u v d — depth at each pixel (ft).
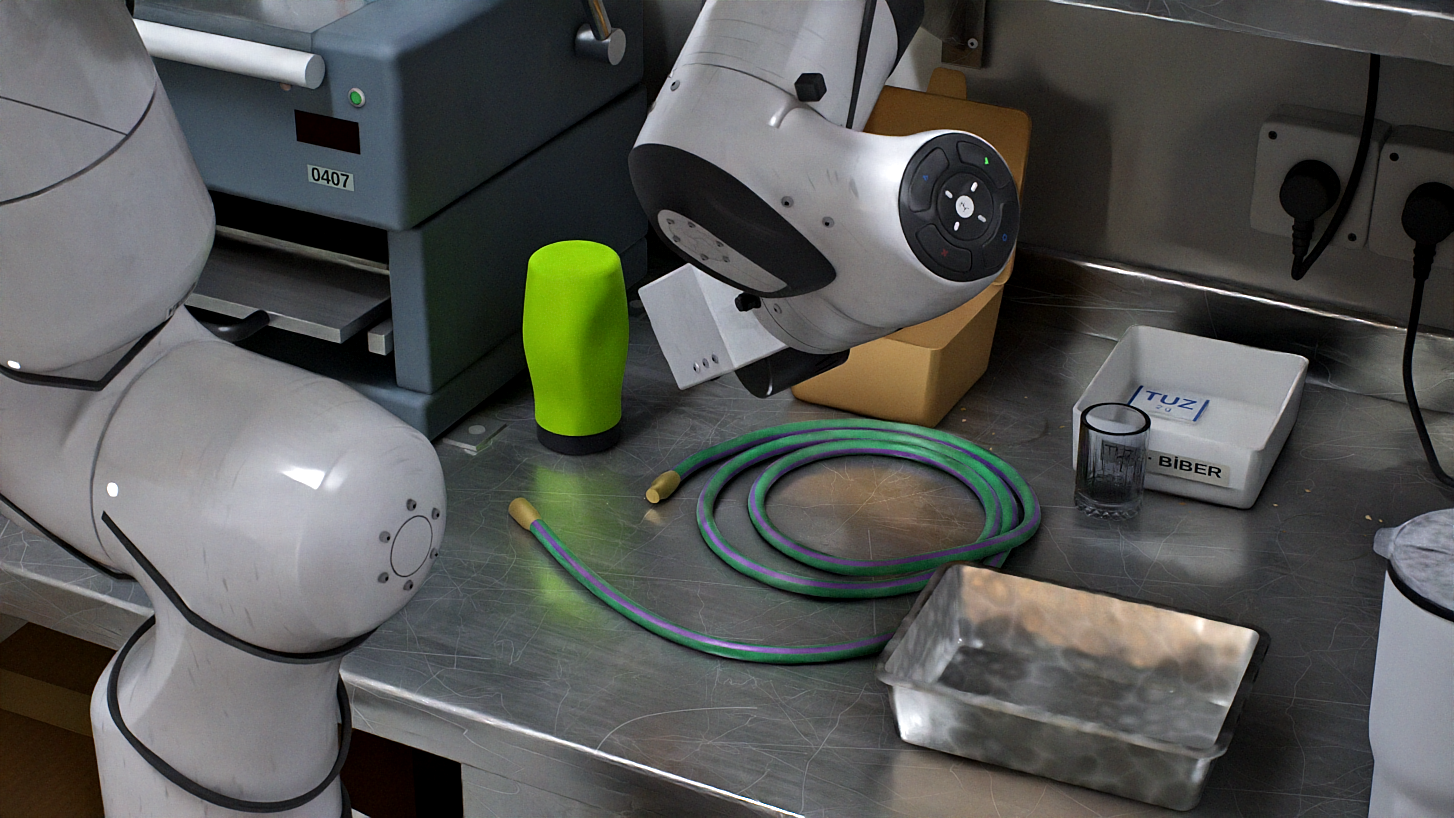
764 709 4.581
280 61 5.016
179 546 3.263
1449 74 5.407
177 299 3.127
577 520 5.192
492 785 4.750
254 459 3.213
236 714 3.452
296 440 3.220
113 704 3.516
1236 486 5.226
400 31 5.054
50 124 2.866
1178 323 5.883
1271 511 5.258
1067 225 6.003
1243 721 4.564
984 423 5.599
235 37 5.133
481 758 4.597
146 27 5.162
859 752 4.464
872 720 4.554
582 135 5.765
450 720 4.591
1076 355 5.914
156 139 3.015
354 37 5.023
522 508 5.144
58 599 4.971
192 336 3.436
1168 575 5.021
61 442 3.321
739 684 4.654
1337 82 5.532
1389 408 5.687
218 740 3.481
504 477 5.353
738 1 3.741
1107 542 5.135
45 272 2.985
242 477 3.209
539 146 5.635
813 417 5.616
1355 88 5.519
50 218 2.936
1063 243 6.029
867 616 4.871
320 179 5.190
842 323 3.957
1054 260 5.965
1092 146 5.881
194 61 5.119
